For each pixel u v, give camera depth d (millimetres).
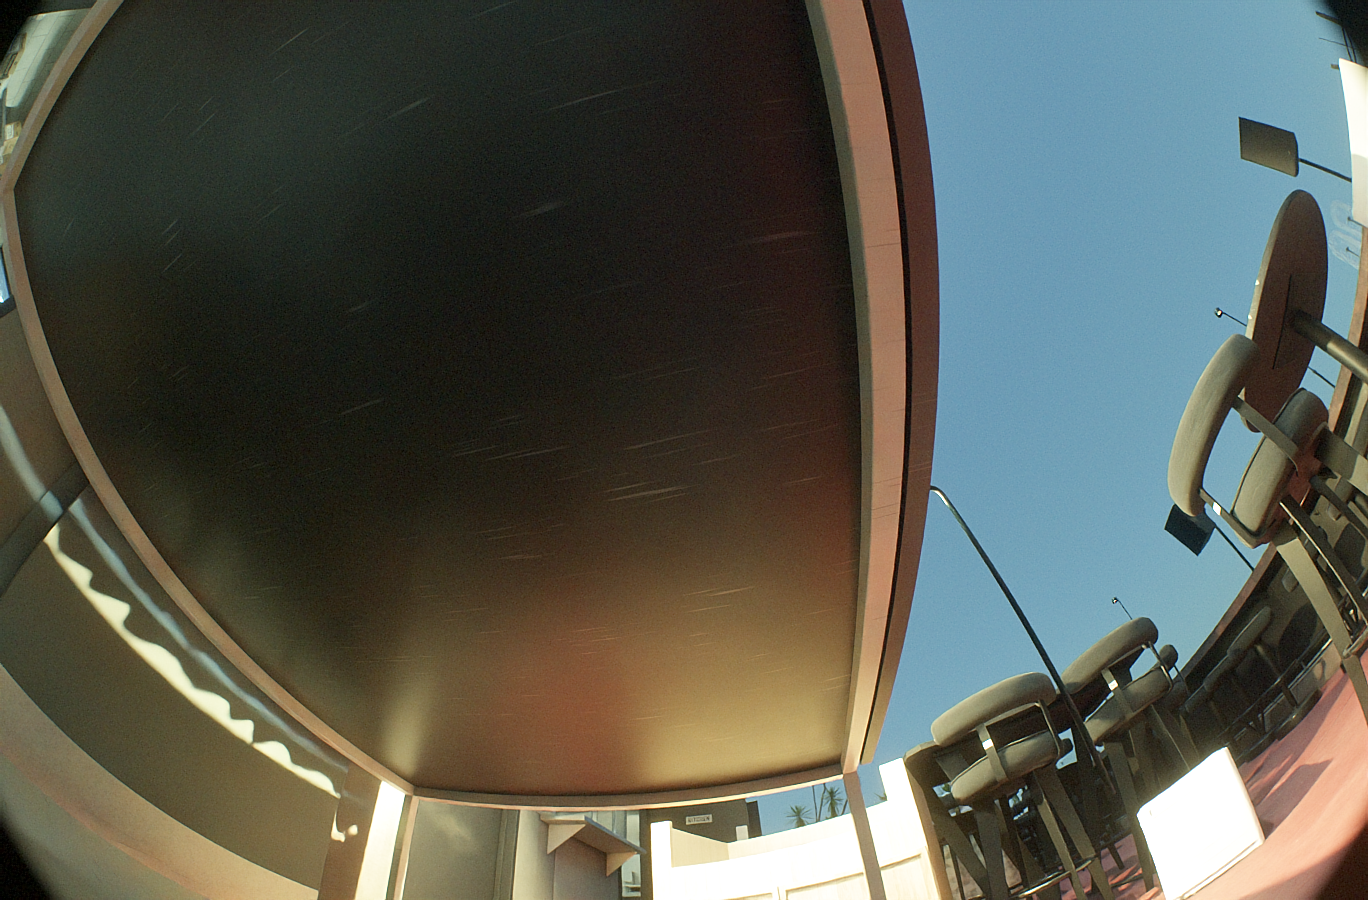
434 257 366
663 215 364
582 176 343
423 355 413
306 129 283
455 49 272
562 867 1889
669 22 277
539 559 555
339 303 376
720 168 345
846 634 675
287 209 319
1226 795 394
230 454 452
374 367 414
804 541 561
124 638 459
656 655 671
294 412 431
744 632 651
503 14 261
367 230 345
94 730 289
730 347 429
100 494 432
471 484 493
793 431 479
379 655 674
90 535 436
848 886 953
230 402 415
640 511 522
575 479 496
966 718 1207
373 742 902
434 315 394
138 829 264
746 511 530
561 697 735
